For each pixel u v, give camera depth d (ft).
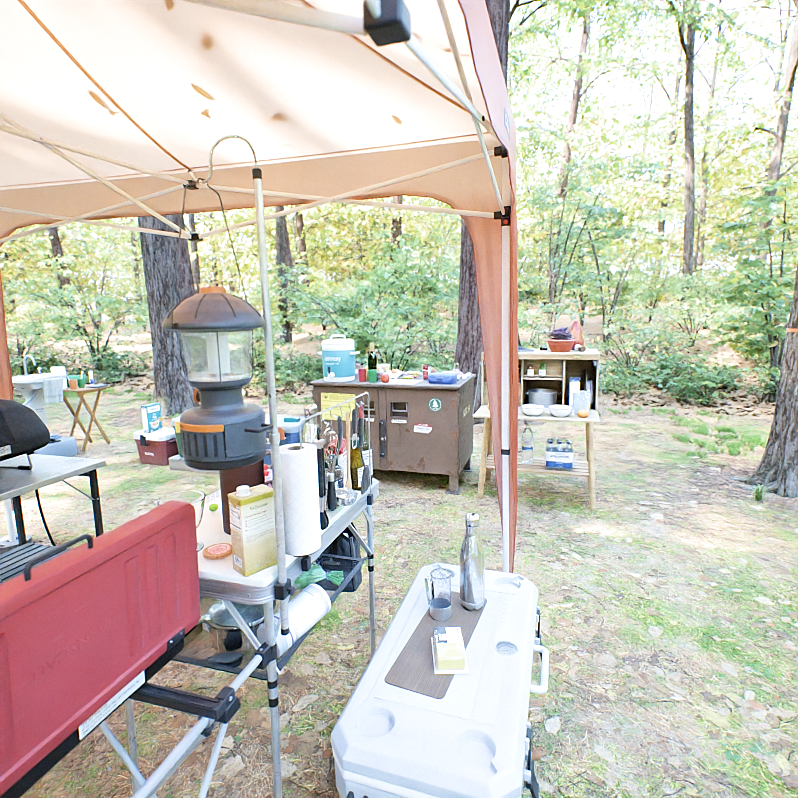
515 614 5.375
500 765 3.652
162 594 3.552
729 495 12.767
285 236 80.314
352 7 4.401
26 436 7.650
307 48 5.675
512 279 6.478
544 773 5.327
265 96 6.268
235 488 4.626
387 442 13.392
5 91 6.727
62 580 2.814
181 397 23.719
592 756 5.508
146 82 6.308
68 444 17.257
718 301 25.771
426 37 4.505
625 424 20.360
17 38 6.034
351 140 6.969
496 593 5.767
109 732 4.141
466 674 4.523
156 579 3.471
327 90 6.129
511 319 7.023
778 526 11.006
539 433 19.159
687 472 14.509
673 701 6.256
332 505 4.873
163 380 23.380
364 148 7.171
